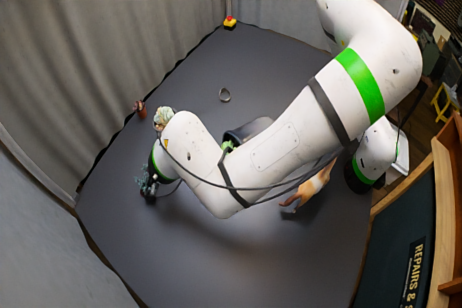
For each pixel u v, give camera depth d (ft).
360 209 2.096
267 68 3.427
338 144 0.969
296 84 3.212
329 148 0.993
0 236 0.375
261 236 2.020
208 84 3.225
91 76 1.975
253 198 1.234
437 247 1.315
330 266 1.797
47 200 1.475
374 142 1.741
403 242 2.351
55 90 1.574
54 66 1.434
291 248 1.937
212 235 2.032
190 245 1.972
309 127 0.968
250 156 1.169
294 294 1.684
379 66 0.736
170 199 2.238
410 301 1.472
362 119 0.846
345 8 0.921
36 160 1.469
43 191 1.568
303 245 1.945
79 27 1.554
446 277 1.015
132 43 2.449
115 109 2.574
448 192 1.577
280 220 2.102
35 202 1.158
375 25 0.761
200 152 1.228
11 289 0.267
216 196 1.268
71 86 1.754
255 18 4.195
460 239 1.095
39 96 1.340
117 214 2.112
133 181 2.349
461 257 0.943
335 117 0.877
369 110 0.817
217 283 1.773
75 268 1.067
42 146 1.556
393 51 0.687
